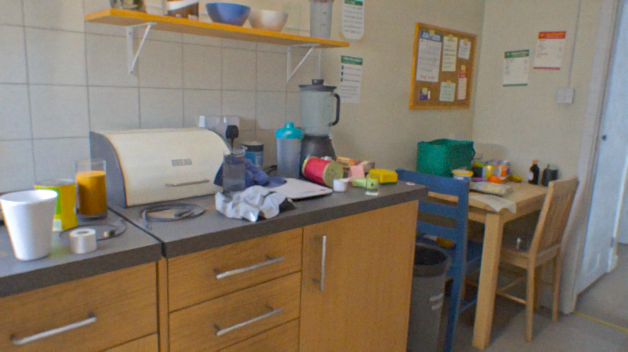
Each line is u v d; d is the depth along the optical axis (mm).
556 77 2569
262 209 1160
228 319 1144
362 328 1543
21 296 801
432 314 1865
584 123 2475
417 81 2456
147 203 1222
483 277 2189
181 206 1211
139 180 1204
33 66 1248
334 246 1376
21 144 1258
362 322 1537
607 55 2379
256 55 1737
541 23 2600
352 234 1425
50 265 806
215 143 1416
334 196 1404
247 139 1771
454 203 2287
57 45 1279
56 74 1288
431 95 2569
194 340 1084
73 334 872
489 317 2215
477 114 2935
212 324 1113
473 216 2218
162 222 1076
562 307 2651
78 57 1320
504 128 2815
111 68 1386
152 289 970
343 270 1424
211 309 1104
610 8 2338
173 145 1321
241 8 1445
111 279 906
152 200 1227
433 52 2512
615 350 2283
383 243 1546
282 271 1245
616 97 2771
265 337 1241
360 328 1535
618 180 3122
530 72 2670
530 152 2713
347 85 2103
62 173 1340
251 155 1682
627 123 3042
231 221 1106
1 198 810
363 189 1519
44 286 803
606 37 2363
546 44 2591
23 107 1247
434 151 2319
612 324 2536
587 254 2894
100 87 1374
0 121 1217
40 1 1235
